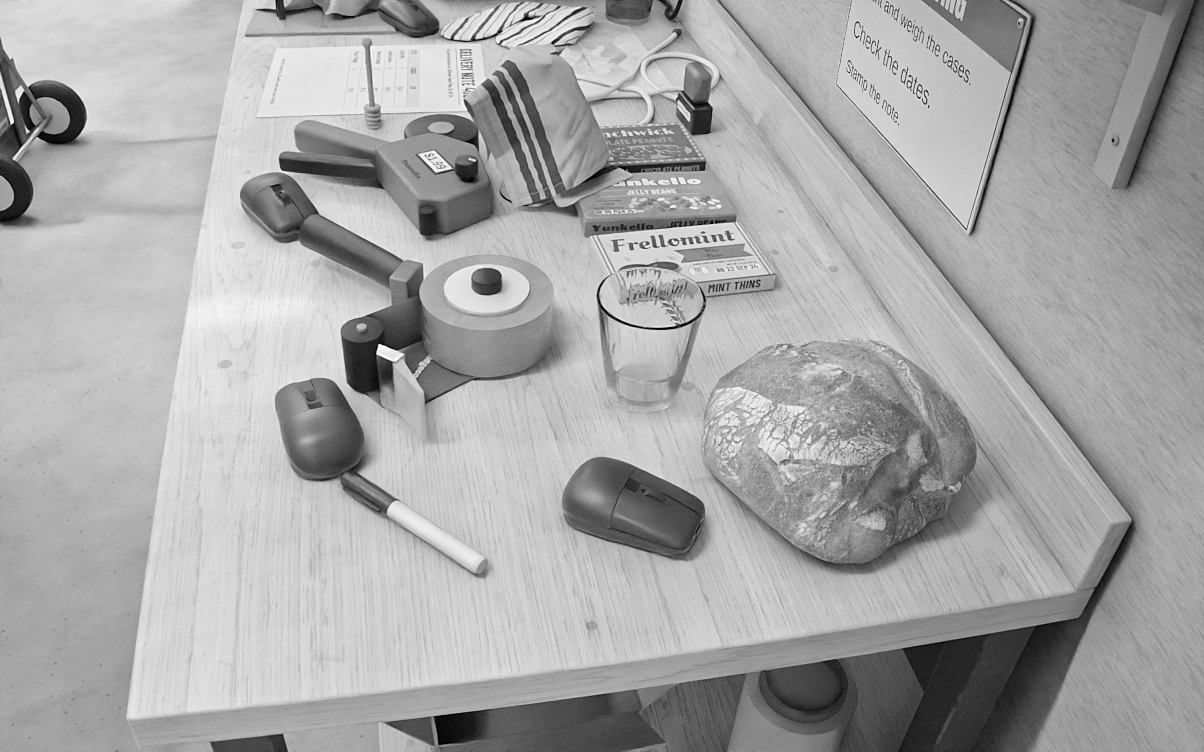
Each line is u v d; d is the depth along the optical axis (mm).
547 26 1471
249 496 772
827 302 998
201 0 4061
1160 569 675
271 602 698
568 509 751
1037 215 781
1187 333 635
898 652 1077
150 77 3478
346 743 1605
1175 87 623
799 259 1054
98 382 2242
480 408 860
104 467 2043
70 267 2580
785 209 1131
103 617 1763
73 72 3501
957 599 723
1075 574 731
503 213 1099
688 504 751
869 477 714
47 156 3028
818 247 1074
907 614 711
